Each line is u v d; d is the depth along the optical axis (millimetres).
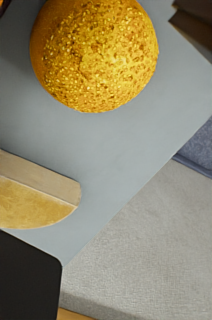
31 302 72
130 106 188
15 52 175
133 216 754
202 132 1142
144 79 151
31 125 207
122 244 654
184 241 778
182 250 744
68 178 233
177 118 190
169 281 635
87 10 128
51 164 228
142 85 152
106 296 529
